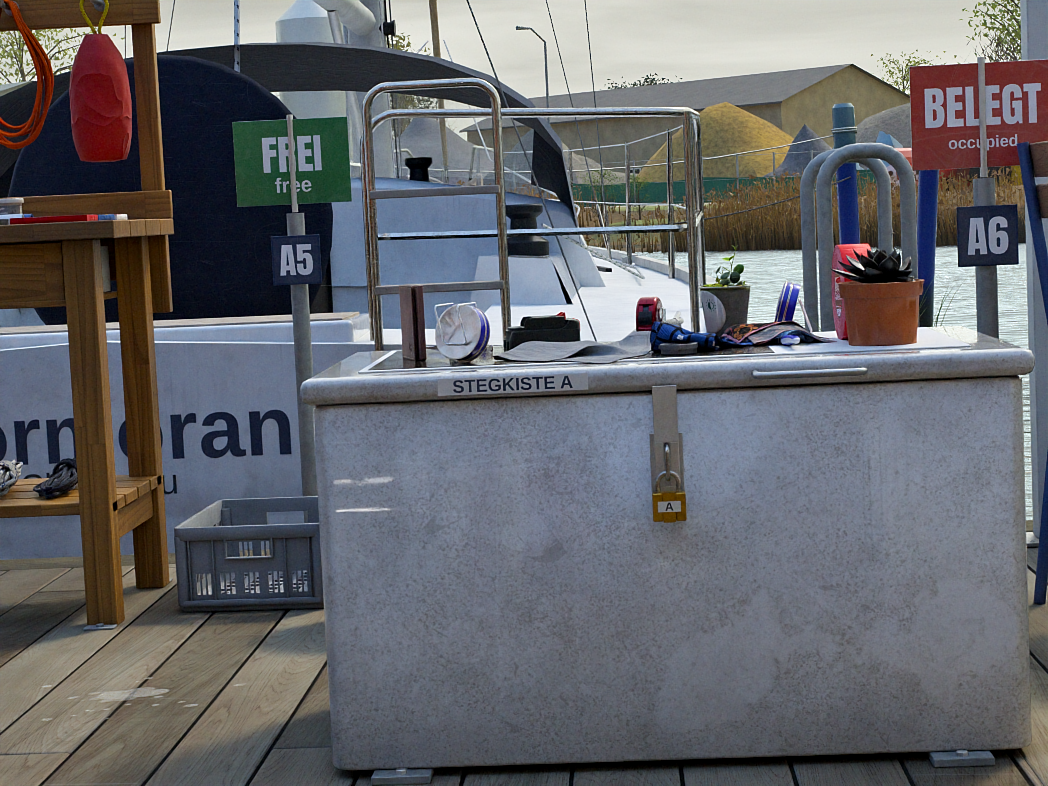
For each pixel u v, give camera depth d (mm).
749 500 2730
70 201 4361
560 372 2719
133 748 3022
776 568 2736
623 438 2731
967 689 2739
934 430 2709
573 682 2764
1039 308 4345
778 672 2749
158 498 4342
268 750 2983
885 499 2721
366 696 2780
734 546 2737
